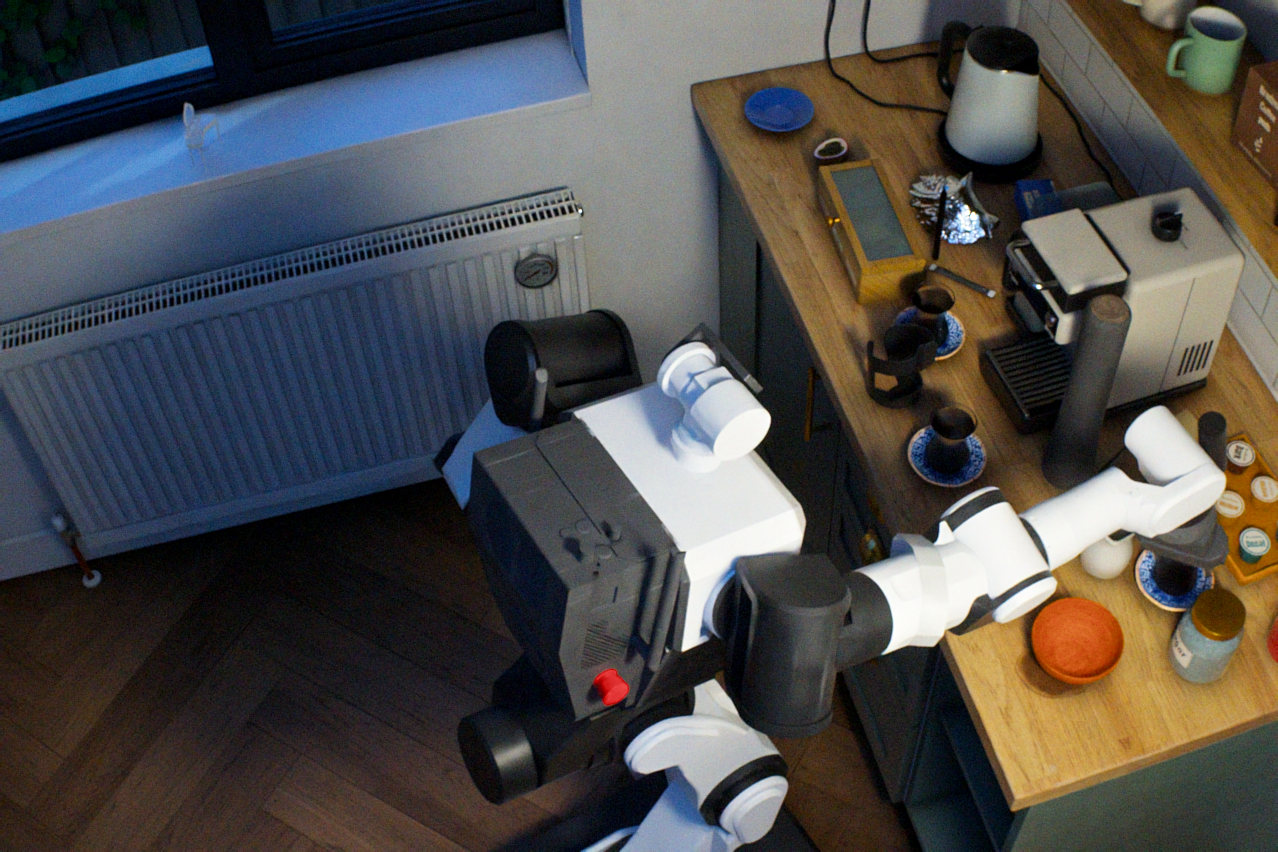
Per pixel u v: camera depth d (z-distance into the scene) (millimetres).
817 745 2793
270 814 2752
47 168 2527
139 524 2965
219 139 2519
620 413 1584
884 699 2483
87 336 2551
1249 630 1858
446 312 2748
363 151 2516
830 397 2190
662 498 1505
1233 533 1949
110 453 2791
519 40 2661
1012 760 1770
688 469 1538
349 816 2745
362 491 3210
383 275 2636
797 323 2280
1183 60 1845
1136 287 1879
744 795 2039
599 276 2928
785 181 2441
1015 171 2401
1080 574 1933
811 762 2772
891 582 1482
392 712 2884
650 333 3089
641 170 2747
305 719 2881
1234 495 1953
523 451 1529
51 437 2723
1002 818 2129
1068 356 2104
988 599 1540
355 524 3176
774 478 1581
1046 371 2089
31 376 2583
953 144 2424
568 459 1526
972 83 2319
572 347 1643
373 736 2852
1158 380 2053
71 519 3055
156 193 2460
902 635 1479
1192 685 1815
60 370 2594
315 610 3044
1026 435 2073
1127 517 1607
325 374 2785
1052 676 1839
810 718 1438
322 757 2827
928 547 1546
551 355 1621
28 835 2728
